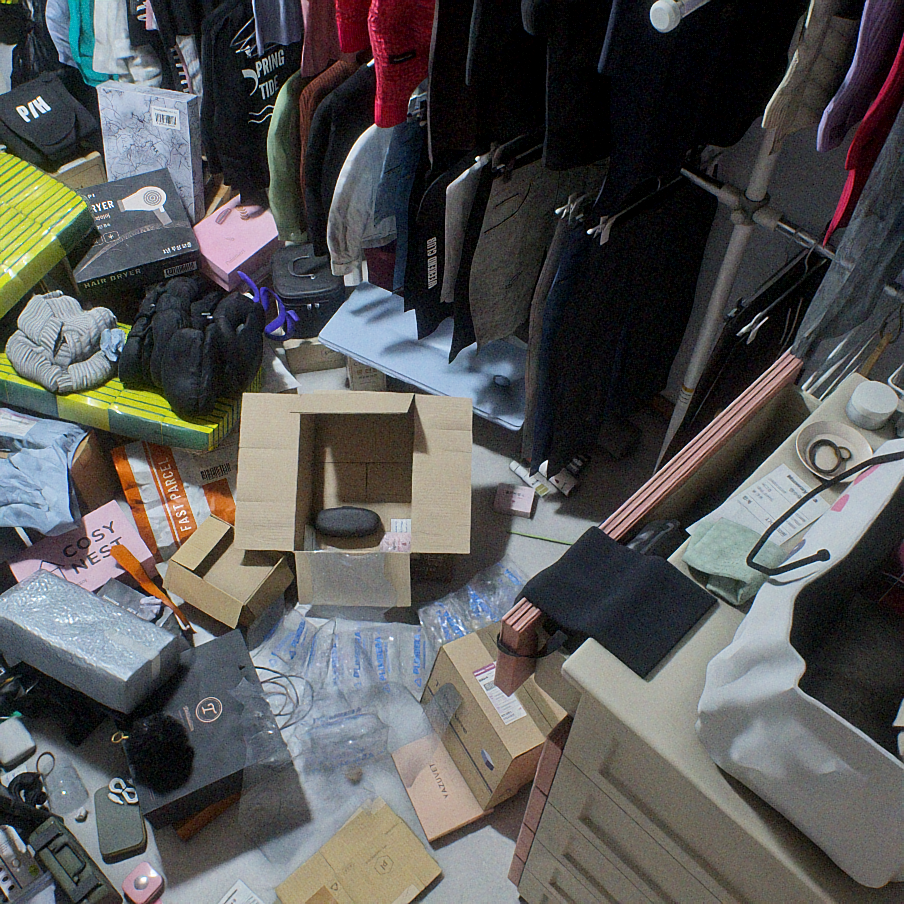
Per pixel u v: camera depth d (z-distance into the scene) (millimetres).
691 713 1011
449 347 2510
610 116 1427
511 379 2464
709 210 1962
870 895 910
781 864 932
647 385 2370
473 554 2380
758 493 1176
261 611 2186
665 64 1385
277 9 1935
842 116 1210
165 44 2259
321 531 2323
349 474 2392
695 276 2148
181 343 2124
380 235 2253
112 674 1831
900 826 776
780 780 863
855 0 1170
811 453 1203
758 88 1596
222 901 1903
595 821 1309
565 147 1566
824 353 2110
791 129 1276
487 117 1766
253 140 2477
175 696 1952
